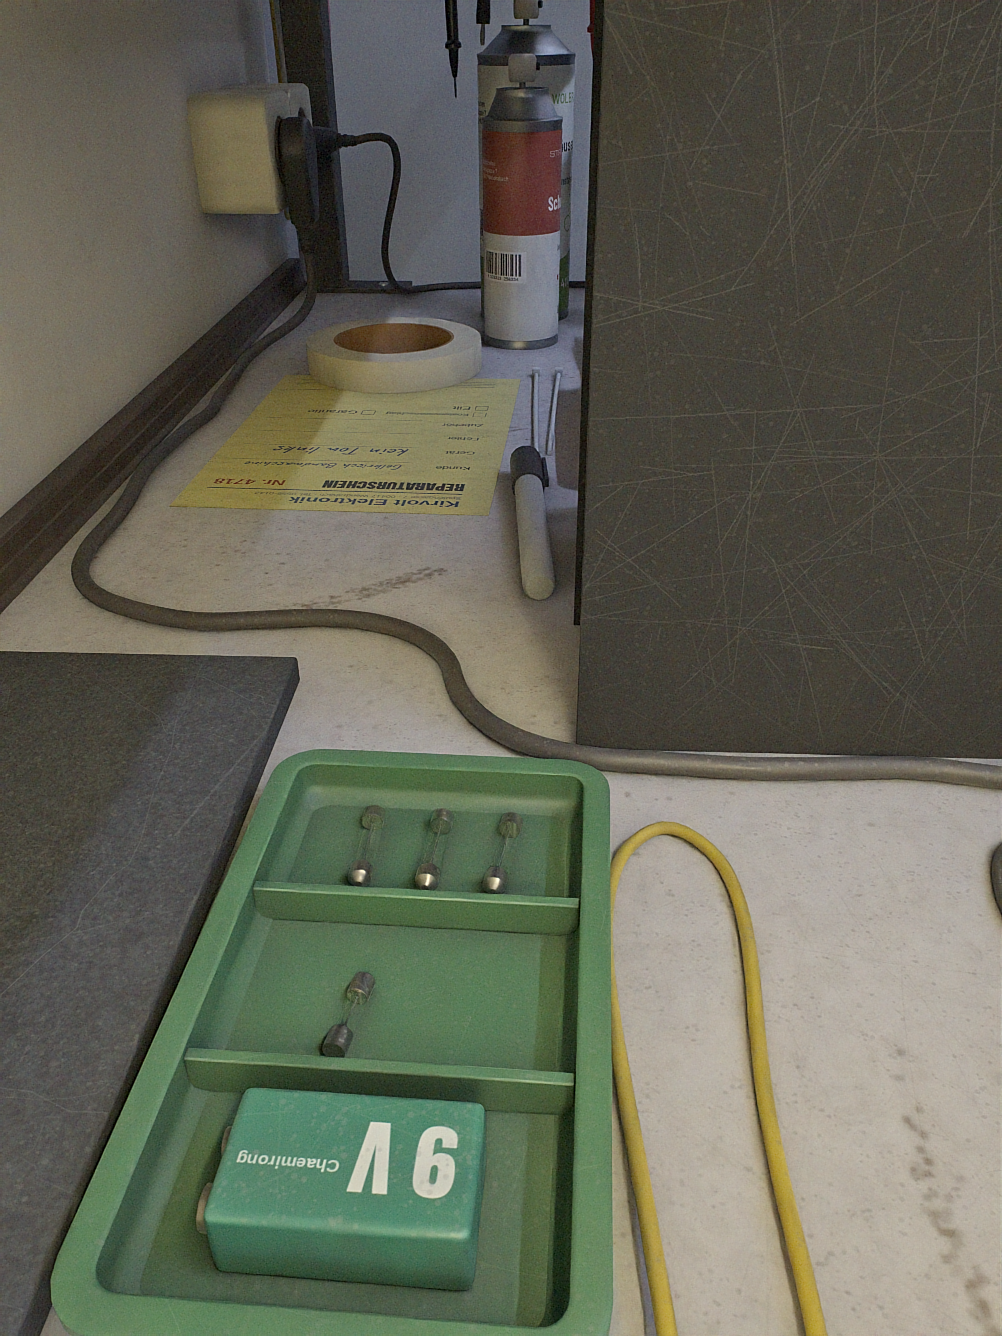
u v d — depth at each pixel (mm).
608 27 229
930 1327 185
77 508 475
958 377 264
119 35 540
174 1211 199
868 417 270
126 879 266
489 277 705
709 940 261
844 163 240
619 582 298
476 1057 227
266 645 384
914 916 267
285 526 473
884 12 225
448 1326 170
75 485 477
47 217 467
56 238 475
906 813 301
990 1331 184
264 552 450
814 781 314
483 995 241
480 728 333
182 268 635
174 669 351
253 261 782
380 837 288
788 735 322
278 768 295
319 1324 170
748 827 296
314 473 527
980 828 296
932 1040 235
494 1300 185
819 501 282
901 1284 191
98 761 308
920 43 228
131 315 560
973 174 240
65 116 482
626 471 281
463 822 293
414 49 1143
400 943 255
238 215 744
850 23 227
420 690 358
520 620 398
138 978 239
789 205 245
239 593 419
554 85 701
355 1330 169
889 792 309
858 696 313
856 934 262
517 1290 186
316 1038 232
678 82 234
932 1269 193
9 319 436
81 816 287
